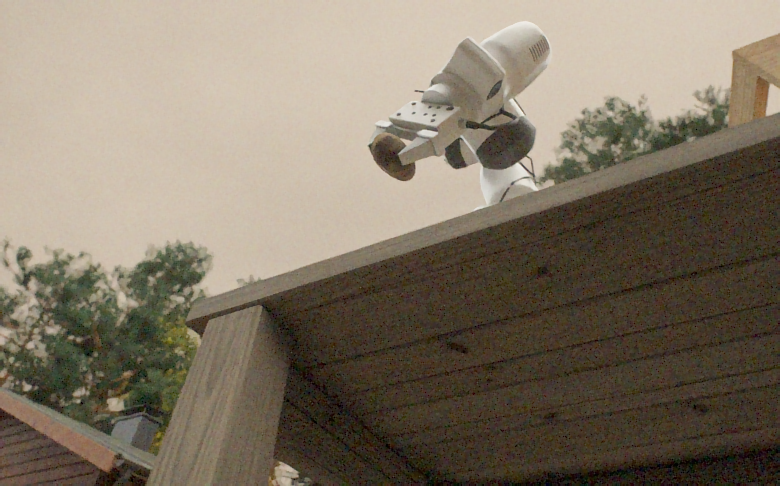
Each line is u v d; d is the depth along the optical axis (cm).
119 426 1104.2
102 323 1645.4
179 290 2147.8
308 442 42.9
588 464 63.6
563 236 31.9
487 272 34.7
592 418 53.1
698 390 48.0
